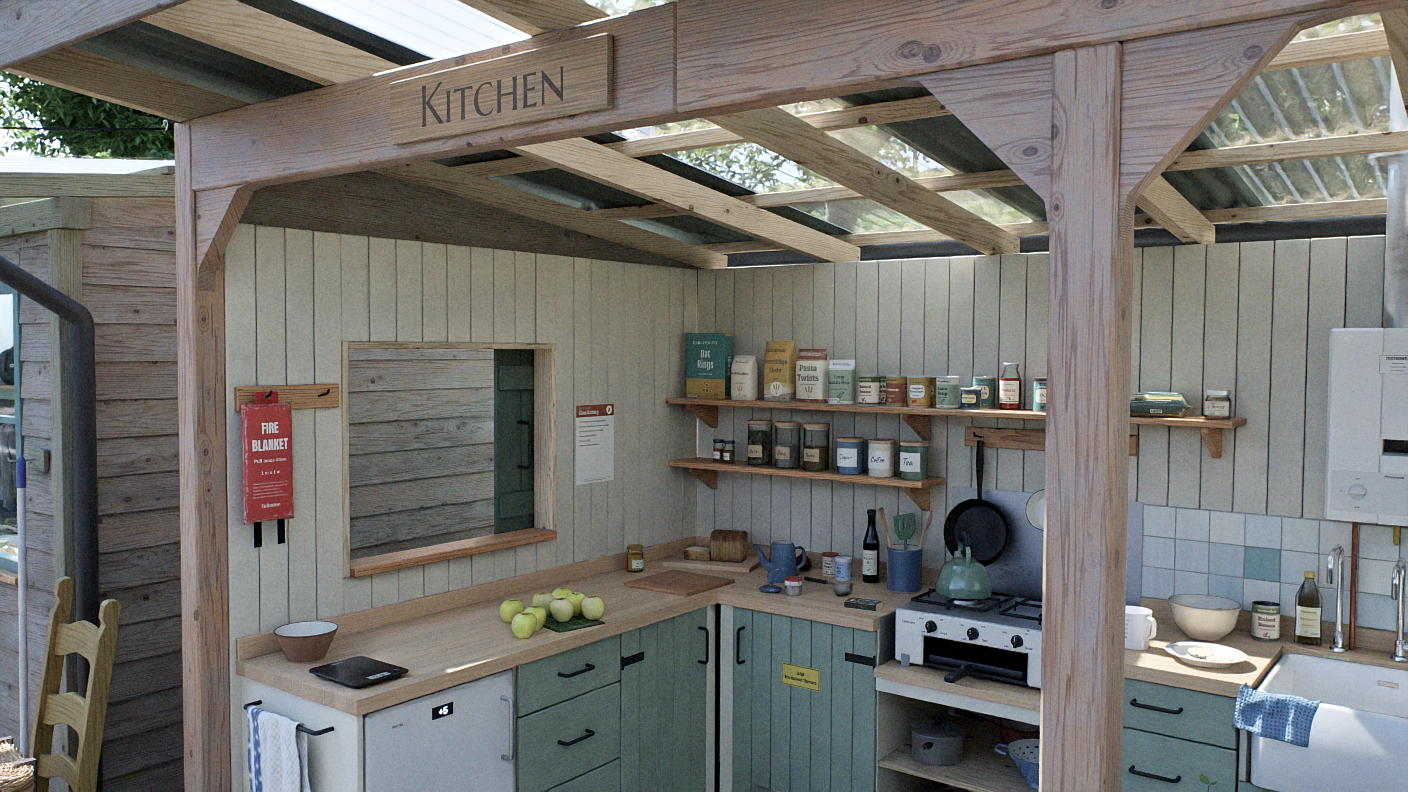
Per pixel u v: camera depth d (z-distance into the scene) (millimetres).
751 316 4421
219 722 2932
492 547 3662
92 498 3285
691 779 3768
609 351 4151
